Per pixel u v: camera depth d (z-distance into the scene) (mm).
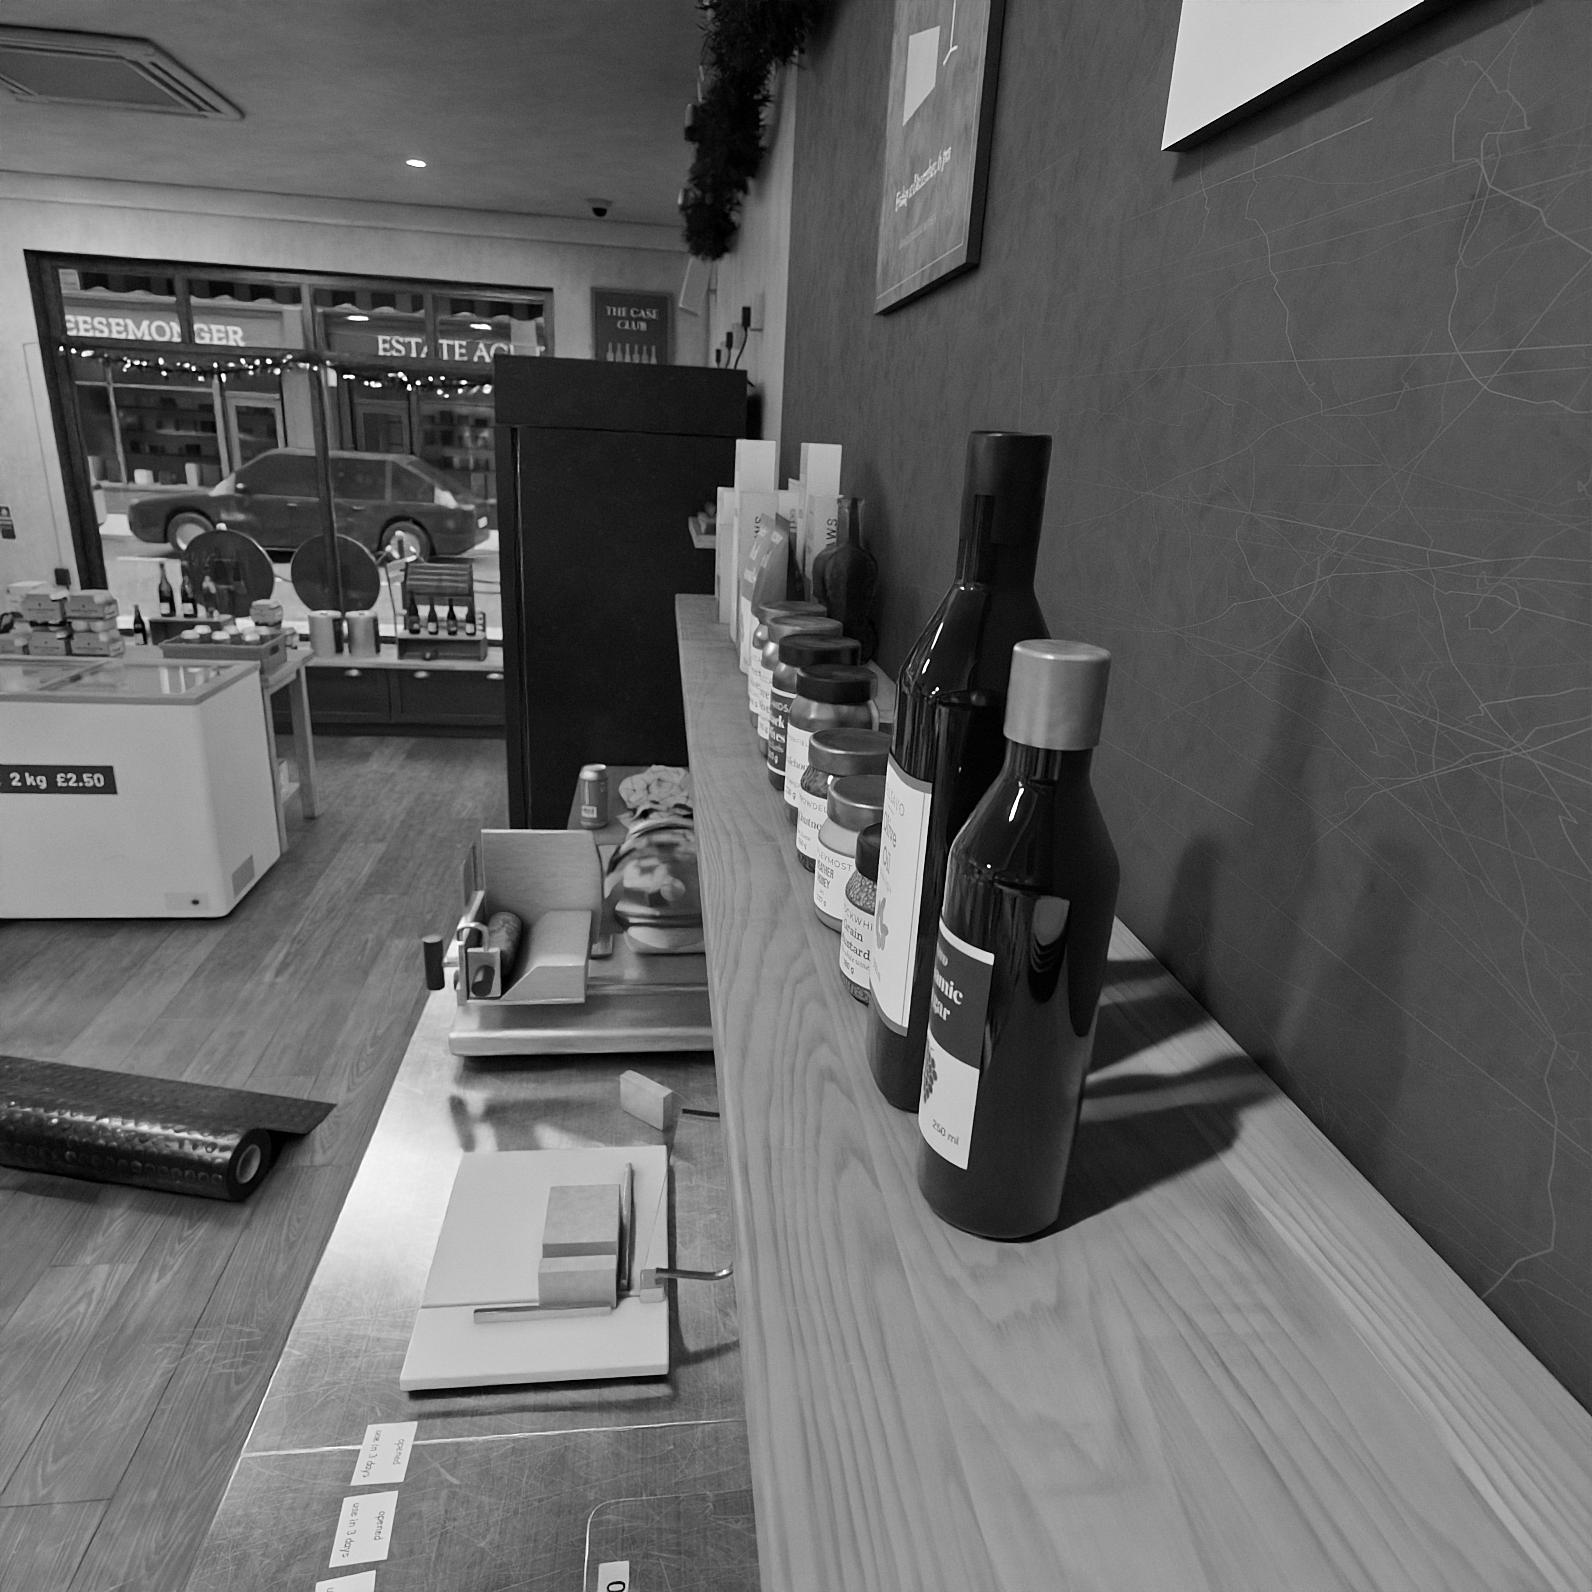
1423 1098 378
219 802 3788
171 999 3369
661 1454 966
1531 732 333
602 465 2747
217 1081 2969
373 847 4658
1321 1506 275
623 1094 1445
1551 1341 323
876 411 1347
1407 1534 269
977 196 896
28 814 3641
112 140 4642
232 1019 3276
